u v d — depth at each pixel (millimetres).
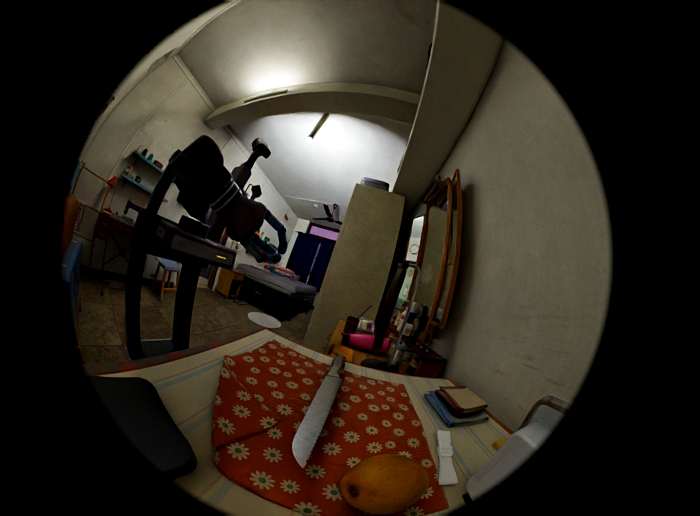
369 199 1432
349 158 2029
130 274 275
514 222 252
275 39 376
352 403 187
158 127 576
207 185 170
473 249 461
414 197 1399
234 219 222
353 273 1321
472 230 485
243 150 2169
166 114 563
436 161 874
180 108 690
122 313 431
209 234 613
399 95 778
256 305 2989
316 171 2569
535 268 163
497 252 322
